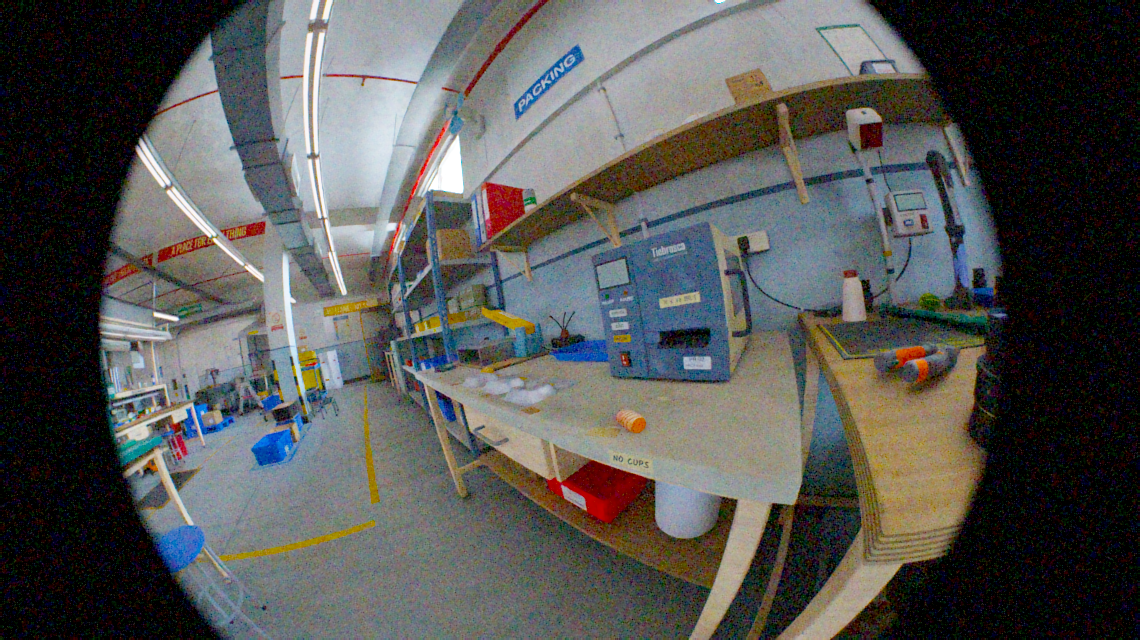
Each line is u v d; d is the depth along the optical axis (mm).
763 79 321
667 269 405
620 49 714
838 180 363
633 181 788
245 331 3550
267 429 2233
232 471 970
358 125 1743
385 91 1473
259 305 4210
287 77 591
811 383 495
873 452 65
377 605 438
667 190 803
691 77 578
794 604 167
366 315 6542
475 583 626
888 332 182
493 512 1055
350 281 6217
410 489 1261
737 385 344
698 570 414
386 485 1289
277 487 1010
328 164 2077
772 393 279
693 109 629
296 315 5051
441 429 1150
